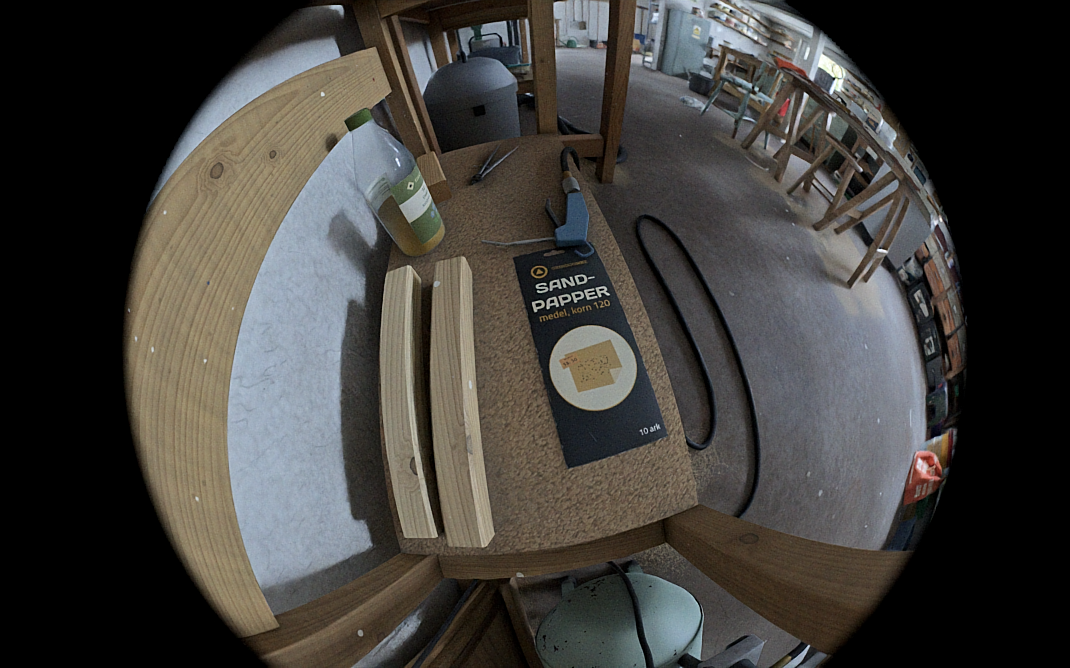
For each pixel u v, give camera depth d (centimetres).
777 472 43.4
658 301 60.6
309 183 21.2
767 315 58.3
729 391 51.9
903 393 38.8
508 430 27.0
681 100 129.6
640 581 24.9
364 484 27.4
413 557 21.1
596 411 26.8
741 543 11.9
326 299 27.4
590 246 33.5
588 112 105.3
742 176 84.5
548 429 26.9
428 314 32.4
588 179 78.6
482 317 31.8
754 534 12.0
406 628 18.5
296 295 21.4
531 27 22.3
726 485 44.4
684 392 52.6
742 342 55.9
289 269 20.0
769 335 56.2
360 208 35.9
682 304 60.1
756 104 109.4
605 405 26.9
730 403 50.9
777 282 62.3
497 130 65.3
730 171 85.2
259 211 9.5
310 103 10.3
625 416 26.4
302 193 20.3
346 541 19.3
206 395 5.3
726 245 67.3
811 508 37.2
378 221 43.0
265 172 8.7
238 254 8.2
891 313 56.2
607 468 25.2
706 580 36.1
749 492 42.9
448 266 29.8
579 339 29.6
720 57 99.7
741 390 51.7
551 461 25.7
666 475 24.4
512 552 22.2
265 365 15.8
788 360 53.3
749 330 57.0
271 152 8.4
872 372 47.5
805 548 6.7
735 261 65.0
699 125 106.6
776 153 95.8
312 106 10.9
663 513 22.9
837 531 30.2
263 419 14.2
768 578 6.8
